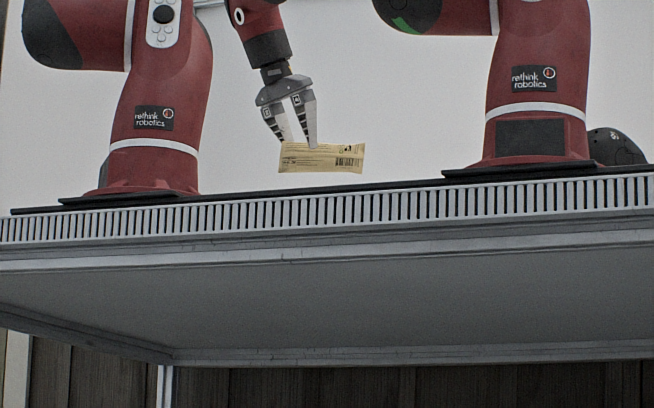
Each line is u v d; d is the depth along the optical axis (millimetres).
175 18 1883
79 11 1933
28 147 2686
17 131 2651
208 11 3375
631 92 2838
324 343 2871
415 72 3078
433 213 1533
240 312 2440
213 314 2483
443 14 1744
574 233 1495
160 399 3090
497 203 1504
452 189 1531
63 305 2465
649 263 1815
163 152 1809
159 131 1815
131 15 1938
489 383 2892
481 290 2088
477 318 2405
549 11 1623
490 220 1515
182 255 1711
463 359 2799
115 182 1792
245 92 3264
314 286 2107
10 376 3441
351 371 3044
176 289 2199
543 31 1611
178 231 1676
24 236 1782
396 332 2640
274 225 1619
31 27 1940
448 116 3014
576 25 1641
